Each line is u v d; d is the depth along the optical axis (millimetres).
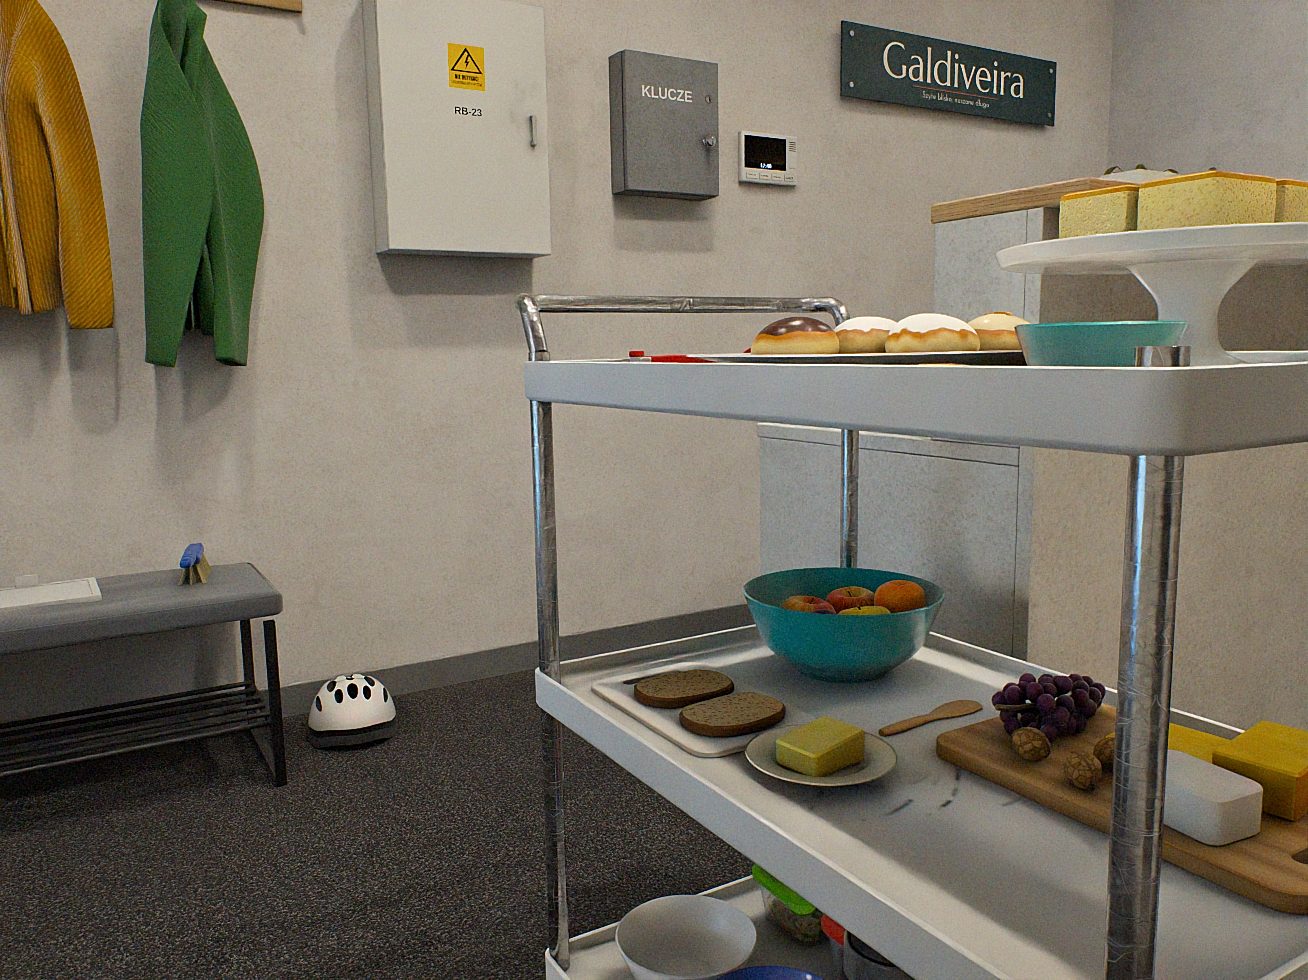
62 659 2185
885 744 946
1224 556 1578
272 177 2293
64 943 1514
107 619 1839
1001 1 3411
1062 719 927
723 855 1740
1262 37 3273
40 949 1500
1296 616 1714
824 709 1086
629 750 979
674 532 2970
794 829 819
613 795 1980
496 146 2435
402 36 2292
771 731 983
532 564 2742
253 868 1725
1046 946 655
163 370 2223
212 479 2300
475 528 2645
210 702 2346
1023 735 898
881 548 1582
